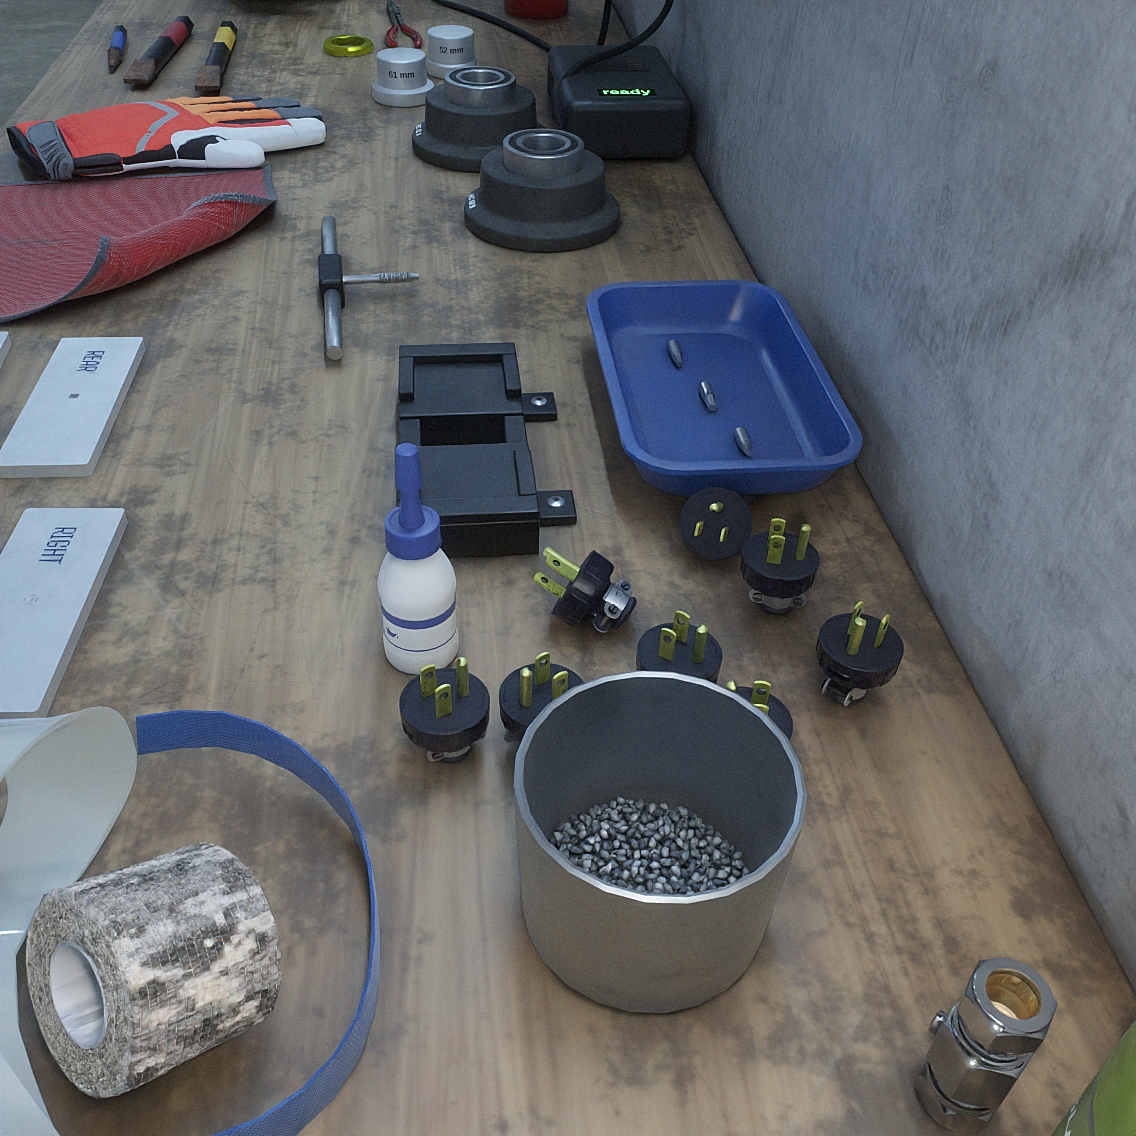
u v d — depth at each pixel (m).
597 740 0.410
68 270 0.782
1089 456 0.413
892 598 0.545
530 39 1.243
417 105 1.071
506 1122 0.349
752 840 0.408
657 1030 0.373
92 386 0.654
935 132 0.526
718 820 0.425
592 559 0.503
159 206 0.871
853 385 0.647
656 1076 0.361
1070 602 0.430
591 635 0.518
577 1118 0.350
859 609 0.475
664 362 0.683
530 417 0.652
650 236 0.860
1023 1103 0.358
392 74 1.055
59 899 0.326
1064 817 0.442
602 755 0.417
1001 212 0.468
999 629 0.487
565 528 0.579
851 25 0.623
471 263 0.813
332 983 0.382
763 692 0.439
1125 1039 0.206
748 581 0.518
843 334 0.659
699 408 0.644
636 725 0.410
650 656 0.465
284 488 0.597
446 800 0.443
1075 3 0.408
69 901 0.323
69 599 0.514
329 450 0.626
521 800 0.351
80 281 0.769
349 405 0.662
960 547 0.521
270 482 0.601
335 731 0.468
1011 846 0.435
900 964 0.395
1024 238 0.451
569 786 0.416
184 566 0.546
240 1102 0.351
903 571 0.561
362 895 0.409
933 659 0.513
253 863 0.418
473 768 0.456
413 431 0.607
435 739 0.431
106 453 0.617
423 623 0.473
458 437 0.629
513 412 0.622
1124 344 0.388
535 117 0.968
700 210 0.901
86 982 0.343
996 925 0.408
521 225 0.828
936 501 0.544
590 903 0.336
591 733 0.405
